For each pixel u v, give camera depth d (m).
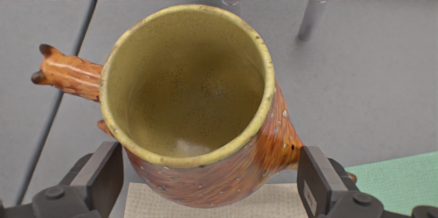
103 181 0.126
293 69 0.217
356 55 0.217
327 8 0.228
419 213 0.103
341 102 0.209
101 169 0.124
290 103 0.211
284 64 0.219
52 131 0.216
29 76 0.227
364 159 0.199
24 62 0.230
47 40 0.234
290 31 0.225
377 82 0.211
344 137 0.203
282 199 0.195
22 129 0.217
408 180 0.193
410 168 0.195
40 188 0.206
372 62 0.215
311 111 0.209
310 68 0.217
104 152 0.136
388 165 0.196
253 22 0.228
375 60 0.215
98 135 0.213
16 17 0.240
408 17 0.222
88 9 0.240
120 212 0.199
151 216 0.197
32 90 0.224
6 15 0.241
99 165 0.126
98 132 0.214
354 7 0.227
